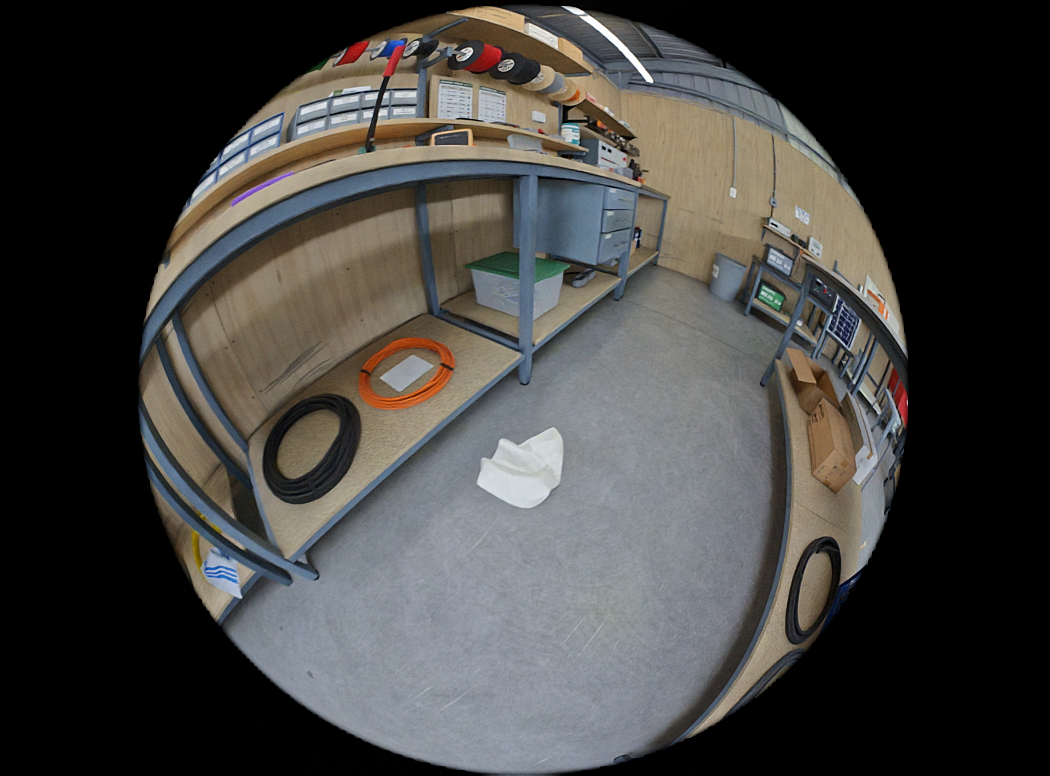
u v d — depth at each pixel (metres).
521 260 0.843
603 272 1.824
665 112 1.419
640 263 2.125
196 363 0.364
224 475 0.516
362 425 0.780
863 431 0.398
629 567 0.645
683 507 0.773
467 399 0.897
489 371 0.978
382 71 0.312
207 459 0.473
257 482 0.554
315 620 0.407
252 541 0.310
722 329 1.728
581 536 0.732
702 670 0.300
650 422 1.059
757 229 1.718
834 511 0.384
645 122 1.674
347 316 0.985
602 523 0.760
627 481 0.866
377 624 0.474
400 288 1.158
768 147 0.860
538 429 1.036
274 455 0.620
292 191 0.199
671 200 2.216
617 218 1.233
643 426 1.044
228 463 0.563
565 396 1.166
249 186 0.275
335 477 0.609
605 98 1.421
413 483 0.849
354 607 0.496
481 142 0.954
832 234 0.868
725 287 2.115
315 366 0.935
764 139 0.811
